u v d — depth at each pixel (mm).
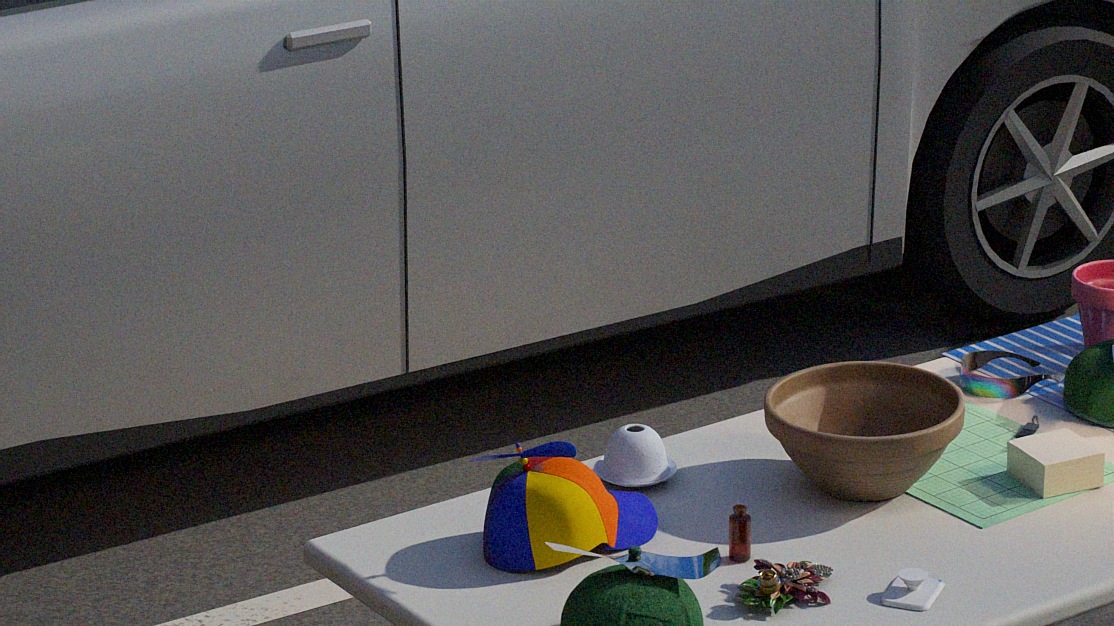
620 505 4334
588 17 6212
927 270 6975
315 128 5952
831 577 4221
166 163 5805
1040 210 7017
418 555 4306
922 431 4351
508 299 6318
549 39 6177
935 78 6744
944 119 6824
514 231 6270
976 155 6872
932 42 6697
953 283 6959
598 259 6407
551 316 6391
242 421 6076
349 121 5986
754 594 4130
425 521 4410
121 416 5929
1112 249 7170
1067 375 4746
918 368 4558
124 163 5760
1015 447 4491
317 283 6062
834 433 4573
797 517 4402
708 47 6387
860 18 6576
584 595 3997
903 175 6777
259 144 5897
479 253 6242
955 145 6819
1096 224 7155
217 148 5853
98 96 5697
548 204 6293
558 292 6380
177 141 5805
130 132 5750
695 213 6503
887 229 6805
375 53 5977
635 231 6434
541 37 6166
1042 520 4380
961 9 6716
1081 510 4409
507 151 6195
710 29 6378
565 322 6416
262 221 5949
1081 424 4696
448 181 6144
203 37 5777
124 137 5746
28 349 5775
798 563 4205
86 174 5726
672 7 6314
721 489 4496
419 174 6103
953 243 6903
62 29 5644
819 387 4583
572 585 4211
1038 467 4440
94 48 5668
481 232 6227
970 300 6999
